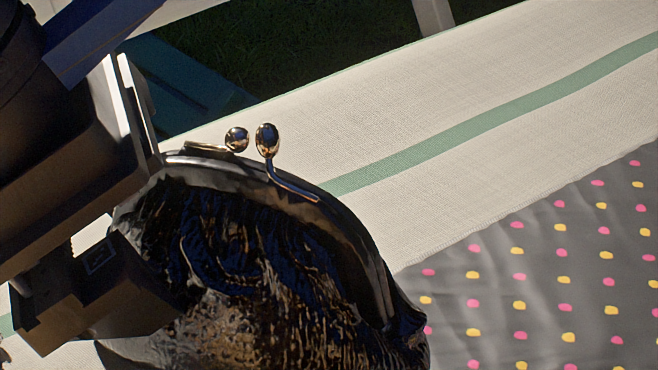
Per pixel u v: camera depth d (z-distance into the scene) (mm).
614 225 639
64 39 496
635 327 573
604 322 577
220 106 1849
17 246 492
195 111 1907
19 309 495
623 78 764
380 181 679
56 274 498
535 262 616
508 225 642
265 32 2509
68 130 505
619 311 583
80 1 511
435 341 571
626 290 596
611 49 793
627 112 732
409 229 643
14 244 494
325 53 2427
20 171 502
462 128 720
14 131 494
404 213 655
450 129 719
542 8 831
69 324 489
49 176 490
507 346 566
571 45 796
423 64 770
